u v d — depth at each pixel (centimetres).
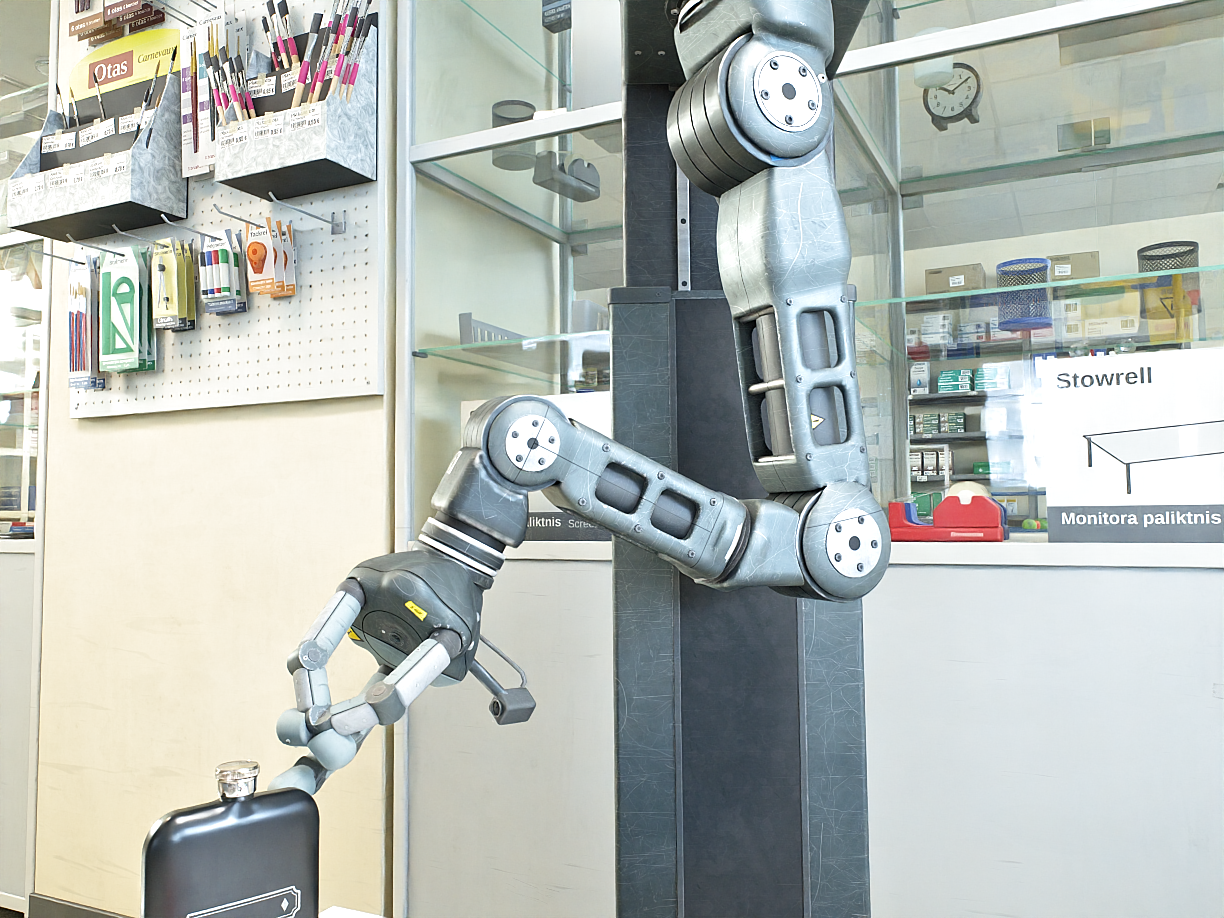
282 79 168.5
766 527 71.4
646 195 92.2
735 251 76.3
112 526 194.0
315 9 175.1
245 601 177.1
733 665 88.7
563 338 160.6
